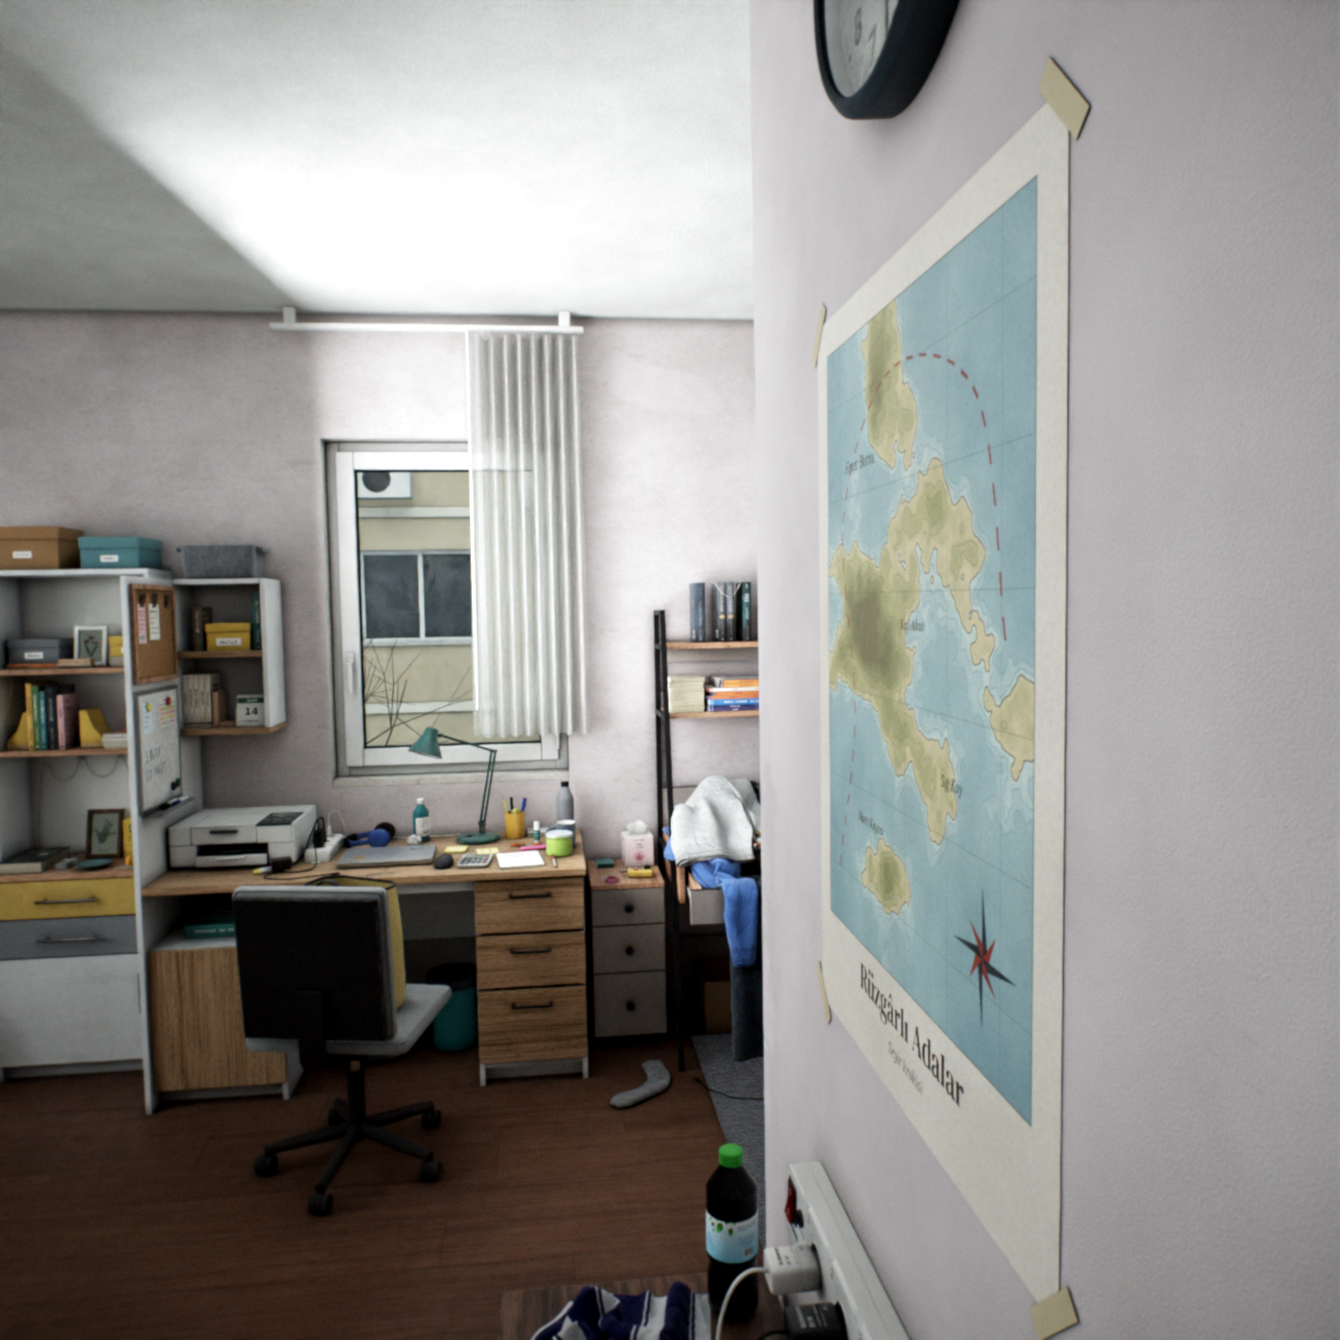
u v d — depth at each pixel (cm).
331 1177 274.4
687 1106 325.6
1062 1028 56.4
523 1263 248.2
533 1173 288.2
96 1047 351.8
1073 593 54.3
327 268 330.5
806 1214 101.9
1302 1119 38.4
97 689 375.5
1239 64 40.4
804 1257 97.5
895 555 81.4
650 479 398.1
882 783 86.0
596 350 393.0
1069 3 53.1
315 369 381.0
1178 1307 46.4
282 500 382.0
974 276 65.3
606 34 199.1
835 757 100.0
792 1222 106.5
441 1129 313.8
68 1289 241.0
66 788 376.0
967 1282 70.6
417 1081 346.4
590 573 397.1
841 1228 97.3
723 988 381.1
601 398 394.2
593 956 365.6
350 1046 272.9
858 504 90.7
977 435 65.5
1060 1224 57.2
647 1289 127.7
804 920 114.3
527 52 205.0
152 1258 252.4
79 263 321.0
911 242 76.2
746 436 401.7
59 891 347.7
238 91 217.9
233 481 379.5
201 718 364.8
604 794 402.2
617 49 204.6
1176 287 44.8
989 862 65.3
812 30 102.0
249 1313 231.8
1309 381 37.1
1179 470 44.9
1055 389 55.4
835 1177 104.0
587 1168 290.3
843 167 92.9
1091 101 51.2
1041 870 58.4
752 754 408.6
